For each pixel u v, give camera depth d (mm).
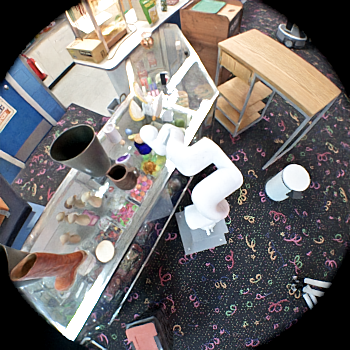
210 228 986
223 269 1629
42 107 2312
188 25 1732
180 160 527
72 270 838
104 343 1456
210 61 2017
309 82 1157
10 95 1816
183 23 1736
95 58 1422
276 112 2230
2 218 945
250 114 1960
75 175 1127
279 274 1540
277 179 1590
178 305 1552
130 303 1601
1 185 1057
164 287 1628
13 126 2038
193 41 1885
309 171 1879
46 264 627
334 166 1857
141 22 1709
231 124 2160
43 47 2442
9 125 1979
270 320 1388
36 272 588
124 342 1454
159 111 1144
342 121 2067
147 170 1025
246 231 1735
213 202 489
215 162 546
